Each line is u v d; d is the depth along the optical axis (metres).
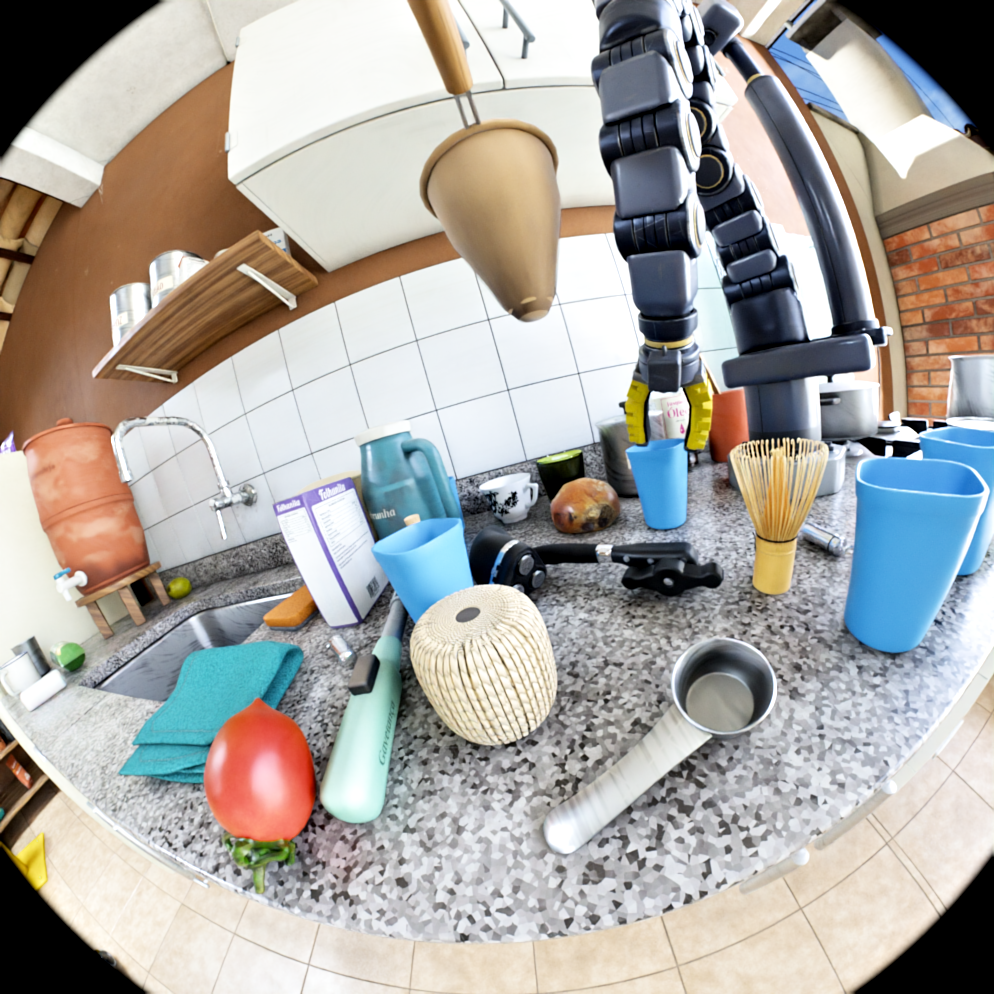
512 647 0.117
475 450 0.586
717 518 0.294
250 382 0.524
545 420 0.576
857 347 0.162
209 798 0.064
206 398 0.523
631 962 0.189
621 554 0.233
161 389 0.511
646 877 0.055
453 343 0.532
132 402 0.508
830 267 0.178
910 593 0.067
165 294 0.326
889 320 0.501
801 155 0.129
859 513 0.092
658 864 0.058
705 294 0.509
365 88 0.165
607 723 0.126
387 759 0.121
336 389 0.542
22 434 0.454
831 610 0.125
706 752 0.092
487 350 0.538
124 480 0.288
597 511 0.353
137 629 0.397
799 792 0.057
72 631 0.358
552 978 0.190
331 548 0.274
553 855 0.072
